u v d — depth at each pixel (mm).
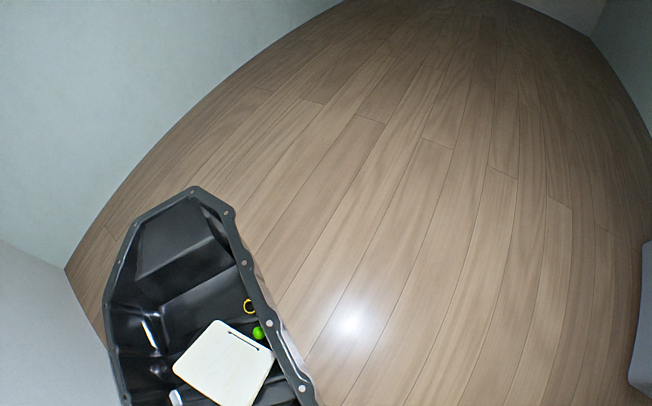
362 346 331
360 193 462
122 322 265
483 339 310
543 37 881
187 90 619
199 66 614
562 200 411
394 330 338
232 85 695
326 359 325
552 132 513
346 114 575
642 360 164
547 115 548
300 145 535
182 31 505
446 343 317
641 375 148
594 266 326
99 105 404
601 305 284
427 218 425
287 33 867
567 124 528
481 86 616
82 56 313
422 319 341
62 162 365
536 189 432
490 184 448
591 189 414
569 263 342
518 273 353
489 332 314
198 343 289
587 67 743
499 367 282
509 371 275
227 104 645
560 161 463
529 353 282
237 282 393
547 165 460
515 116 547
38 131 287
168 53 506
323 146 528
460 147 501
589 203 397
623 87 680
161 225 331
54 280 350
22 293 222
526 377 262
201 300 379
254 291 260
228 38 649
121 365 216
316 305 368
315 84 650
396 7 985
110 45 359
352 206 450
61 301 320
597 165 446
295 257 411
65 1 214
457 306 344
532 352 281
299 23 894
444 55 712
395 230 420
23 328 173
